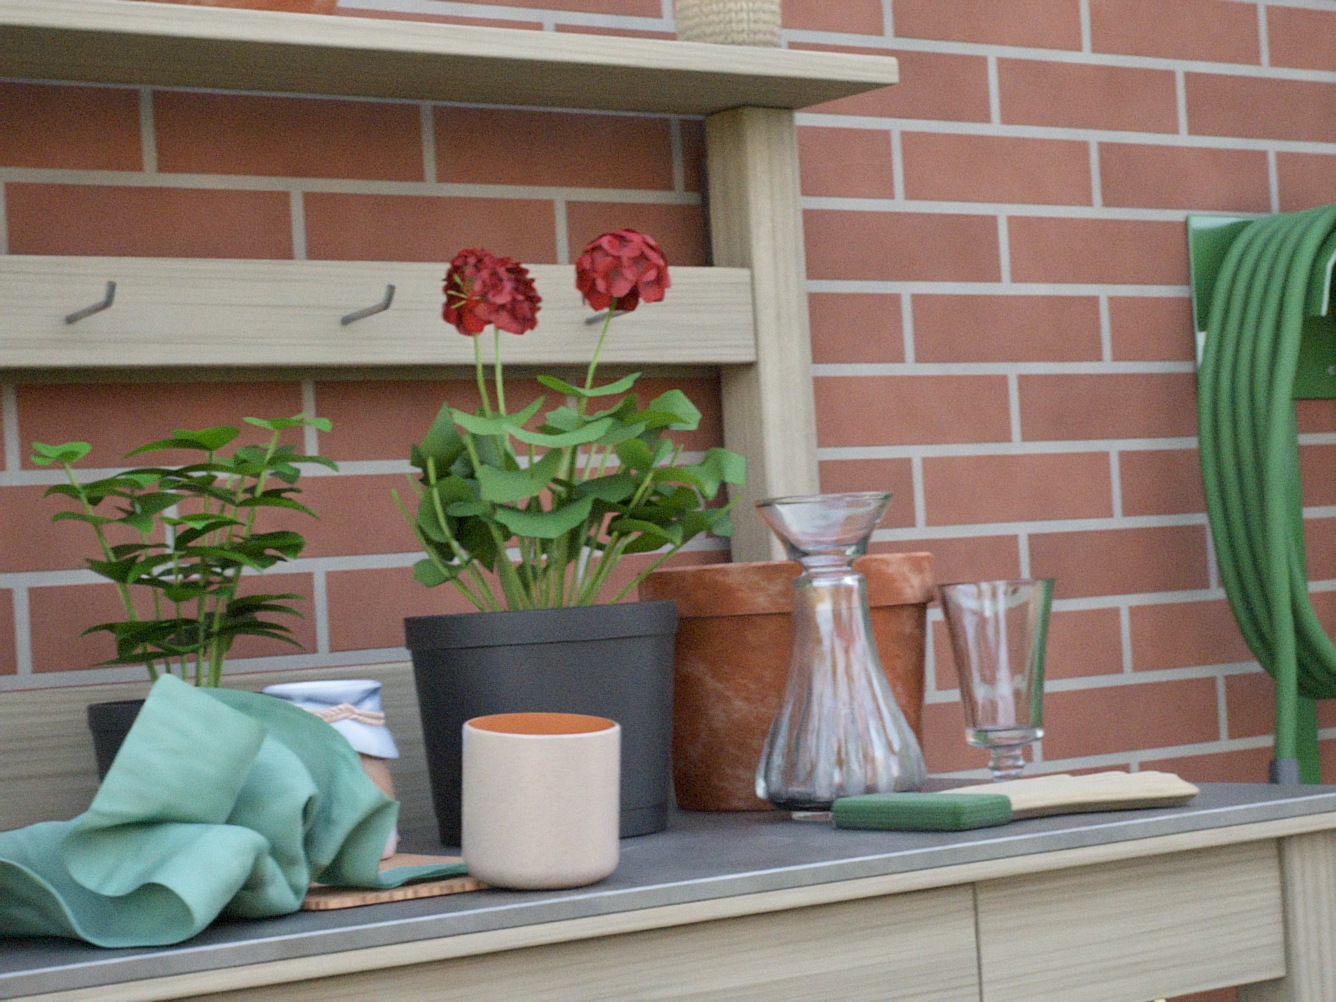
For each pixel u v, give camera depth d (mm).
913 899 1667
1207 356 2567
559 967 1523
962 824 1729
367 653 2091
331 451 2083
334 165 2097
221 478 2030
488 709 1815
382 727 1727
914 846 1656
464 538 1865
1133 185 2569
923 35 2434
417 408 2126
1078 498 2509
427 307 2062
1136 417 2555
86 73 1942
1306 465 2680
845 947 1636
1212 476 2556
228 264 1972
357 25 1914
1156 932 1781
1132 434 2551
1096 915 1752
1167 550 2568
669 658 1866
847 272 2372
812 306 2348
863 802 1783
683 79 2108
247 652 2035
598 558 2213
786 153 2257
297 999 1433
